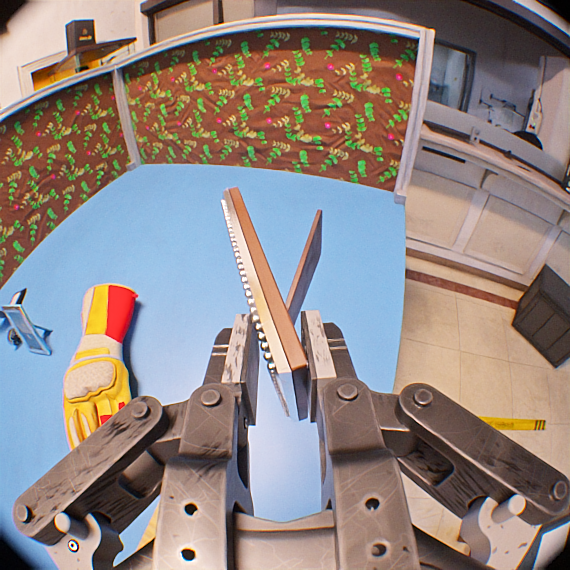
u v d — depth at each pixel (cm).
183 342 45.4
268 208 75.2
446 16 171.4
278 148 87.3
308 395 7.8
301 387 8.7
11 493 14.4
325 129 76.4
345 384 5.9
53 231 75.5
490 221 139.7
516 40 135.6
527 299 134.3
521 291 161.7
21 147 47.0
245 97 75.1
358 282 55.3
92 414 29.1
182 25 109.5
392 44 47.1
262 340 8.4
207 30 53.6
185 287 54.5
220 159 98.1
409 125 61.9
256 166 95.8
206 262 59.8
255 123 82.1
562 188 90.9
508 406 101.5
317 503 27.0
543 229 119.7
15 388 32.3
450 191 139.8
